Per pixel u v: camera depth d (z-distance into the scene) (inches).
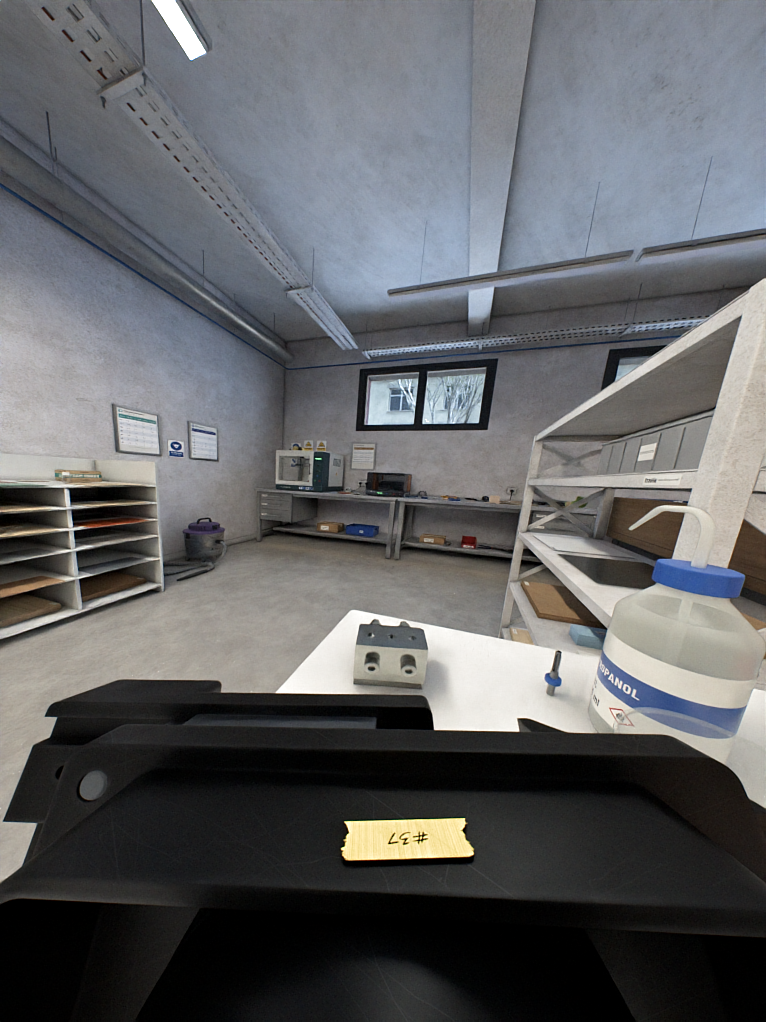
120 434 84.56
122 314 81.26
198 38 34.28
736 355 12.71
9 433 64.42
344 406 144.10
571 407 114.52
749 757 7.64
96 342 76.67
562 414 115.82
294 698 2.60
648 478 17.80
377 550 134.31
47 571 62.24
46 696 41.04
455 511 134.75
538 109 52.53
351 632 12.90
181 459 103.73
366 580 93.96
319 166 63.91
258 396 135.82
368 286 102.99
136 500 74.57
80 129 59.00
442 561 120.77
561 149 58.57
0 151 50.51
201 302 91.47
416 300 109.69
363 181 66.70
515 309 112.41
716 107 51.13
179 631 59.16
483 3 37.39
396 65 47.80
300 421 153.02
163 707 2.51
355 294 107.81
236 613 67.85
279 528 147.98
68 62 49.26
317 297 94.29
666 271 89.53
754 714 9.15
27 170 53.60
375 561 116.17
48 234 65.94
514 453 123.35
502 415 122.61
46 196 57.70
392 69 48.29
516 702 9.19
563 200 68.93
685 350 16.32
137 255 72.76
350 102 52.78
